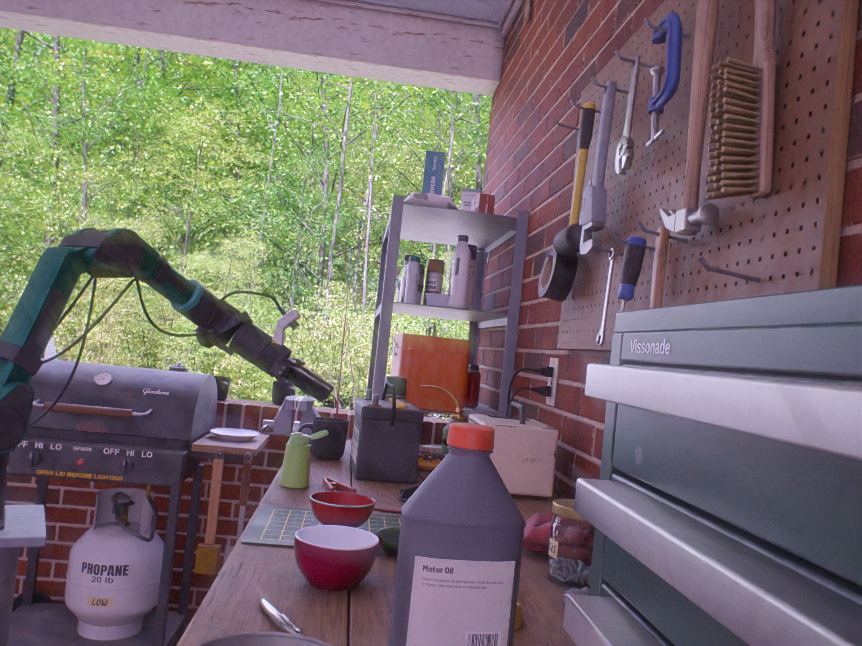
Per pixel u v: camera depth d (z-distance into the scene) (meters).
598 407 1.421
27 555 2.751
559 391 1.698
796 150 0.811
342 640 0.691
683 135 1.113
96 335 15.409
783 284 0.809
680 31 1.096
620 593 0.499
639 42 1.350
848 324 0.297
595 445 1.417
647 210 1.225
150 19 2.865
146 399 2.303
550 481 1.485
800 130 0.808
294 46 2.921
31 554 2.569
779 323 0.345
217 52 3.005
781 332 0.342
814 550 0.302
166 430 2.285
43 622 2.432
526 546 1.056
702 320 0.422
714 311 0.409
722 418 0.322
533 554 1.068
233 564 0.883
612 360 0.560
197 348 16.416
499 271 2.608
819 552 0.299
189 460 2.398
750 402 0.301
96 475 2.204
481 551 0.575
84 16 2.839
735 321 0.385
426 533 0.572
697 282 1.016
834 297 0.307
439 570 0.570
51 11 2.827
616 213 1.376
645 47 1.316
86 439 2.265
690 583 0.335
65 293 0.969
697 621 0.391
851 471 0.285
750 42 0.939
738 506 0.363
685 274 1.056
